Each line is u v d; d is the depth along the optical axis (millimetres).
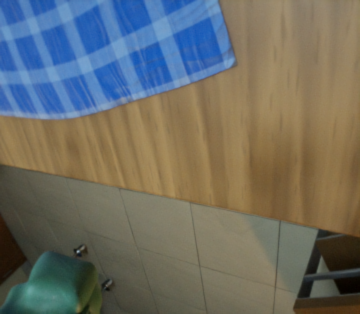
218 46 139
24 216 2332
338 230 172
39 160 263
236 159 175
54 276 70
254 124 157
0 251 2591
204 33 138
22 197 2161
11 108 236
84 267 76
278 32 125
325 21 115
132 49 159
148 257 1859
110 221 1812
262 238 1364
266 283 1528
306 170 160
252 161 171
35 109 223
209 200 203
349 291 1101
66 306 69
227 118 162
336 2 108
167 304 2105
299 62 129
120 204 1671
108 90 183
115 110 192
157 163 203
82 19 160
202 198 204
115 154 216
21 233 2565
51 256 75
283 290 1505
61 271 72
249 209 192
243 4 124
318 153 151
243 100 152
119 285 2263
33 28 178
